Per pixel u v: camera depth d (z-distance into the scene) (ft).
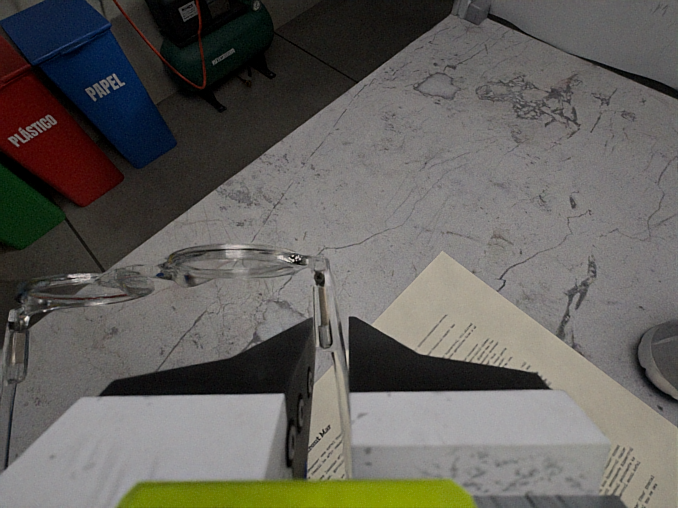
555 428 0.169
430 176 1.574
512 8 1.990
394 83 1.870
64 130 4.254
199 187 5.129
